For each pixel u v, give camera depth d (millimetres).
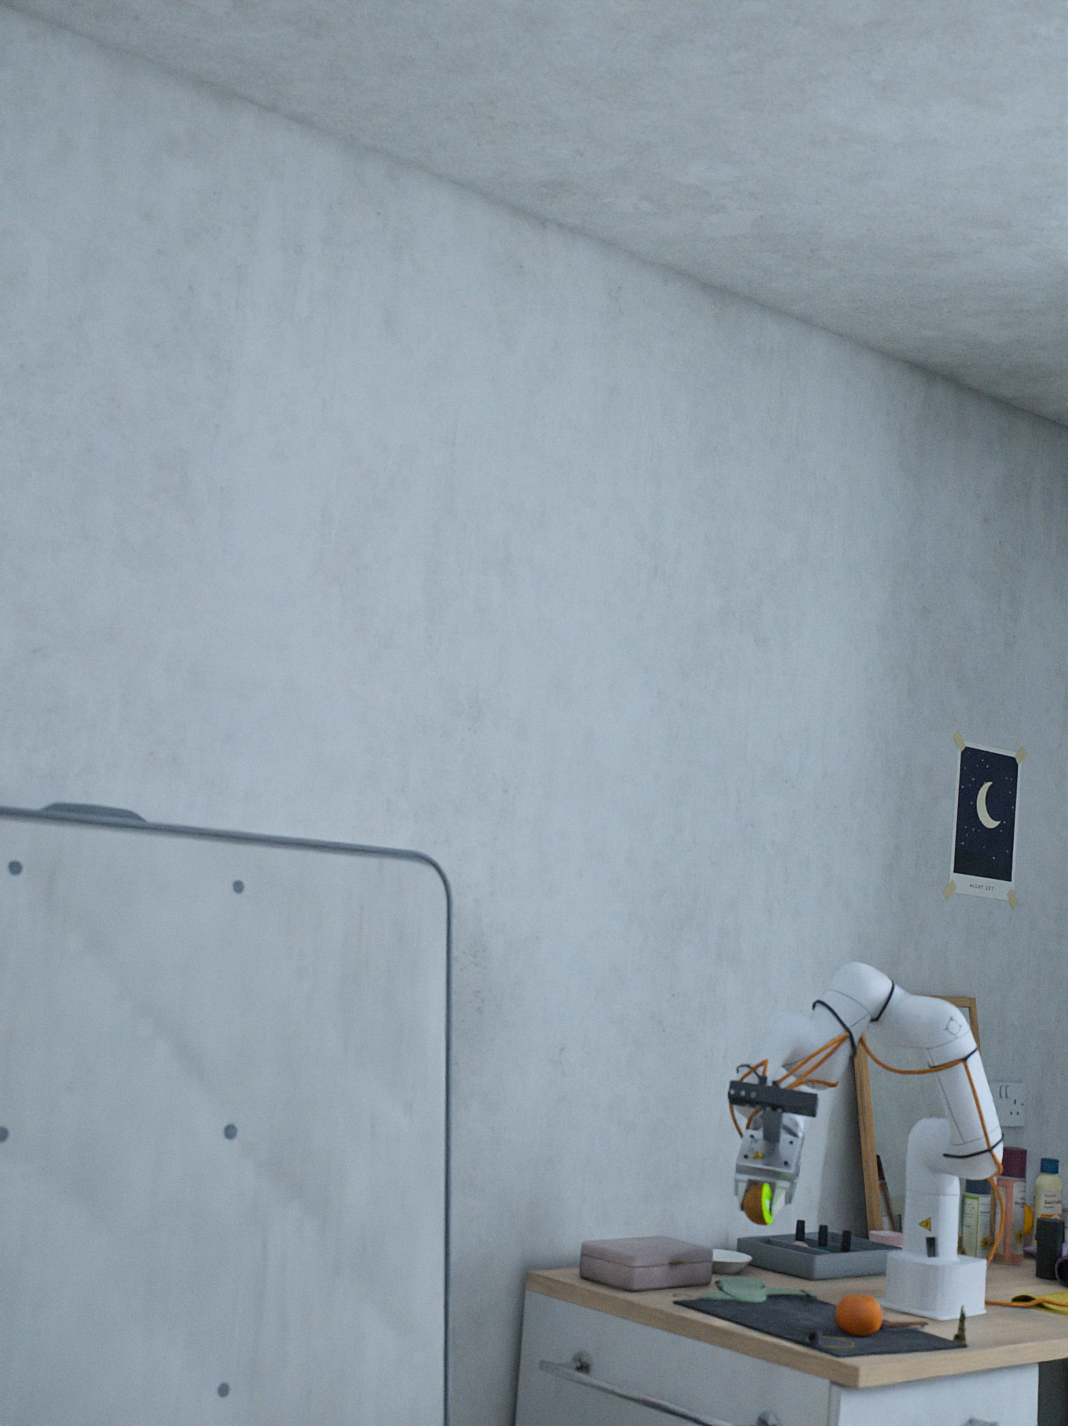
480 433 2967
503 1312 2932
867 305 3357
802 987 3405
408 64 2551
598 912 3091
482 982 2929
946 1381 2605
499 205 3009
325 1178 2408
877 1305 2618
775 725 3384
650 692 3186
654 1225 3147
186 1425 2233
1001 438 3855
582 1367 2811
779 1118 2682
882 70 2461
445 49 2498
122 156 2576
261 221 2718
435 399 2911
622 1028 3116
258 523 2696
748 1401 2574
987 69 2436
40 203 2495
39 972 2197
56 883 2234
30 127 2490
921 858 3638
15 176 2474
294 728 2723
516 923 2978
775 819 3375
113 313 2559
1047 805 3912
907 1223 2883
